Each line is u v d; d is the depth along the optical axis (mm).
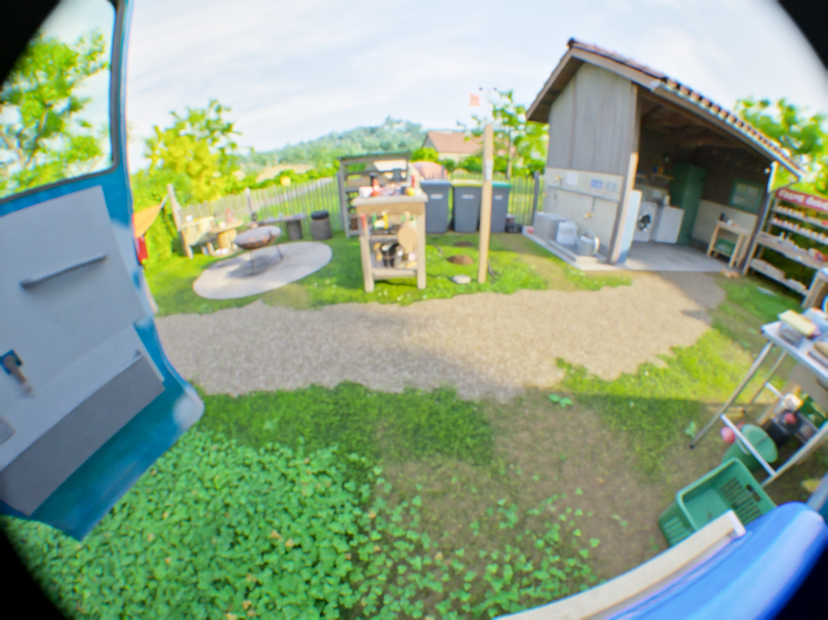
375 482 961
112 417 452
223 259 3861
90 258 393
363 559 683
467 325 1979
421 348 1756
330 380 1497
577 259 3112
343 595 566
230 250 4160
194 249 4743
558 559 630
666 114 3263
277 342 1821
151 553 491
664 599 61
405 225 2197
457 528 785
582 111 2997
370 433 1183
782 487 483
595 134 2879
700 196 4074
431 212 4203
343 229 4659
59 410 331
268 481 912
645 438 991
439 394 1400
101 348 468
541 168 36866
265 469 967
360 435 1171
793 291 2397
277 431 1158
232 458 945
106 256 457
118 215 473
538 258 3309
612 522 698
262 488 831
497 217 4312
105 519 506
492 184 3967
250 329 1974
